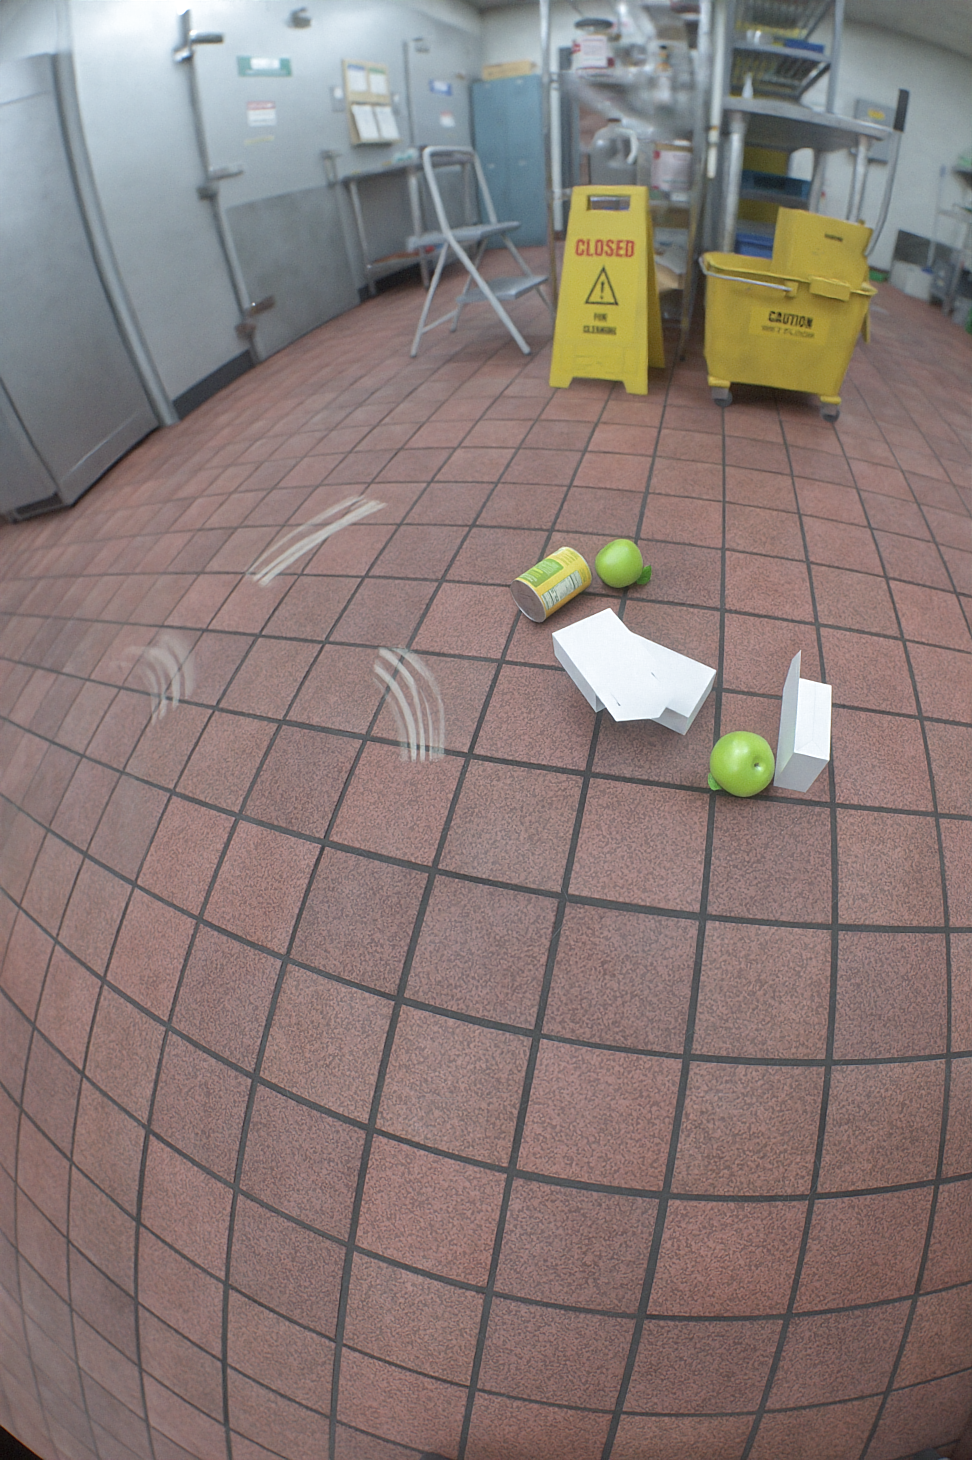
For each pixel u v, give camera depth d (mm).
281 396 1483
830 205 3094
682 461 1075
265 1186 335
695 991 505
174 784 617
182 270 1161
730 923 545
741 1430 172
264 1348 188
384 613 805
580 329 1191
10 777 591
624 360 1231
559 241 3830
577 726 688
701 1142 409
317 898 544
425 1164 383
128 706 696
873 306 2521
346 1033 458
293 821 598
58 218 520
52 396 916
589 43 631
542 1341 264
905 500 1044
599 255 1033
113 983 437
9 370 682
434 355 1574
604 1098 437
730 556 888
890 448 1198
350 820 604
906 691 728
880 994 489
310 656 755
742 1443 157
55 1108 299
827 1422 162
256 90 817
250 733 672
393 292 2547
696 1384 225
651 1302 299
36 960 419
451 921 541
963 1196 333
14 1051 321
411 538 918
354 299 2309
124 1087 358
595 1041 472
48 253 577
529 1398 211
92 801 586
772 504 989
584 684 637
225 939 501
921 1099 413
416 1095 427
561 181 3275
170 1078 385
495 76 2148
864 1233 329
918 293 3185
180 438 1395
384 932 528
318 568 878
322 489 1045
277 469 1129
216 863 556
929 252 3168
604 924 544
